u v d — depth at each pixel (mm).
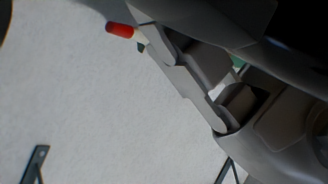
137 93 846
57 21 666
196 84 305
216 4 133
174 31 302
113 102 816
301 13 181
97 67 755
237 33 144
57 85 718
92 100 781
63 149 788
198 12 134
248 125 311
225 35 144
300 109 328
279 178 330
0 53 630
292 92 327
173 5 129
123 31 612
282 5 181
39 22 647
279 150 318
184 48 300
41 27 653
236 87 319
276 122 318
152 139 937
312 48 182
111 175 903
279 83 325
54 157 782
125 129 869
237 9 138
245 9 140
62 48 693
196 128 1023
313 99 333
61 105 741
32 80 683
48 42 672
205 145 1080
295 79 191
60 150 784
